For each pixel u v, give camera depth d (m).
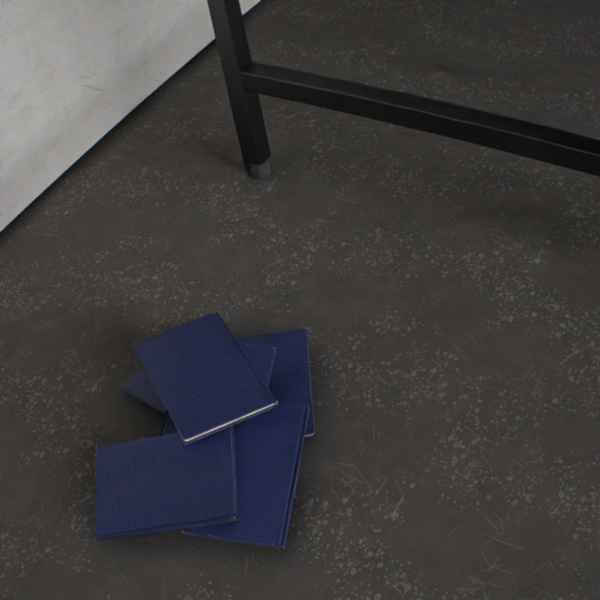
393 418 1.228
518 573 1.036
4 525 1.191
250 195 1.616
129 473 1.159
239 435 1.169
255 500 1.121
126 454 1.175
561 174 1.535
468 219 1.487
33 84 1.602
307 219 1.546
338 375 1.295
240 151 1.716
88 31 1.682
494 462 1.153
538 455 1.149
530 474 1.131
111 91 1.792
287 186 1.618
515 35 1.886
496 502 1.110
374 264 1.444
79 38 1.667
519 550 1.058
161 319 1.428
